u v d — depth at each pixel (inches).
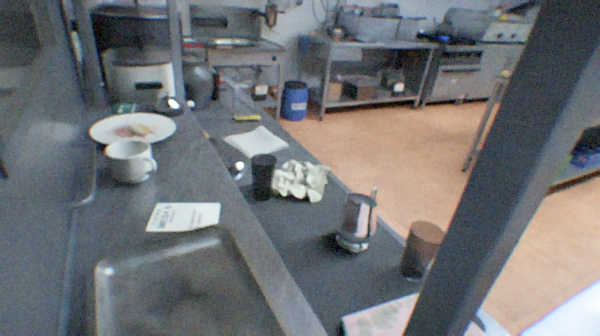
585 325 6.31
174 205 22.48
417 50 168.52
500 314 64.62
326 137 131.97
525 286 71.65
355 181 104.02
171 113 35.69
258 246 19.80
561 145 5.10
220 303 16.09
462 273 6.61
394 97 163.19
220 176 26.26
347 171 109.20
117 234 19.62
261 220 28.96
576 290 71.98
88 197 17.82
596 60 4.30
